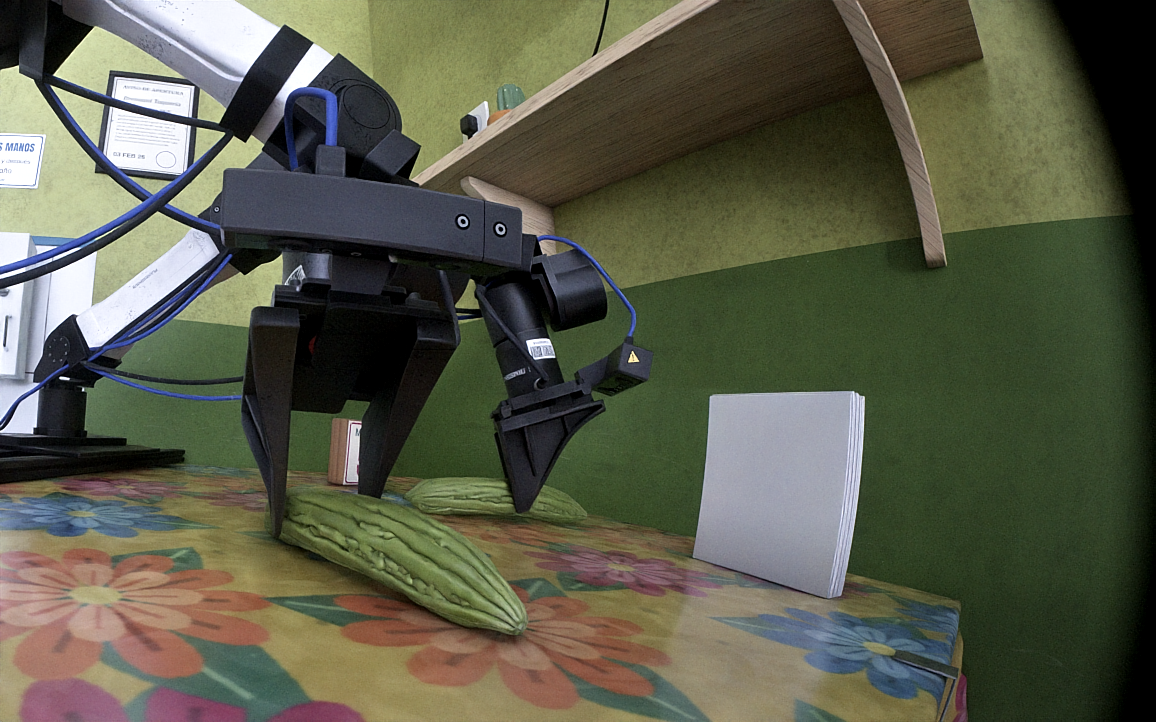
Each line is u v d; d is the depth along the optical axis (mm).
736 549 236
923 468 162
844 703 70
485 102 775
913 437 173
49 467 516
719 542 252
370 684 130
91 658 138
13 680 120
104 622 165
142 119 1136
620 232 534
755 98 258
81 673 128
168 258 561
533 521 432
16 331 1009
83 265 1140
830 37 134
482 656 146
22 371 1101
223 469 759
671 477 470
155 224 1167
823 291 261
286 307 233
